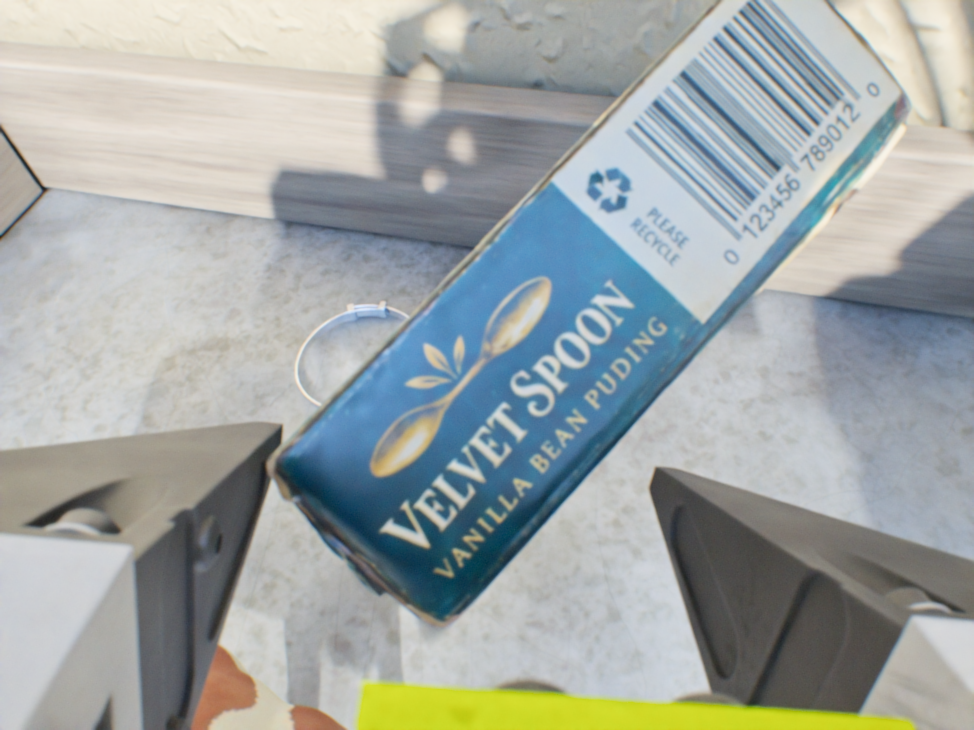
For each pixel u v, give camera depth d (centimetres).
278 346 28.4
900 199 23.6
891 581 8.0
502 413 9.9
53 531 5.9
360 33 26.8
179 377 27.8
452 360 9.9
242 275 31.0
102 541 5.8
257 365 27.9
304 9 26.6
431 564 9.7
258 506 10.7
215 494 7.8
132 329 29.5
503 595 21.8
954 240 24.3
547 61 25.7
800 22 10.9
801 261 26.7
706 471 23.9
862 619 6.9
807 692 7.7
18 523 5.9
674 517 11.7
